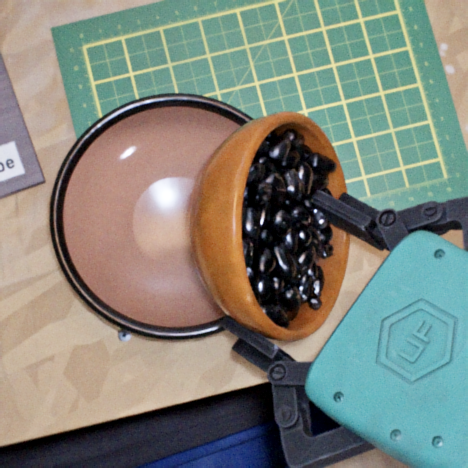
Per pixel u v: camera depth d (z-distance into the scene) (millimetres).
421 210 598
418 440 527
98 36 770
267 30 772
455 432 520
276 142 609
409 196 761
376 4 774
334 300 649
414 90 769
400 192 762
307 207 623
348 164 763
